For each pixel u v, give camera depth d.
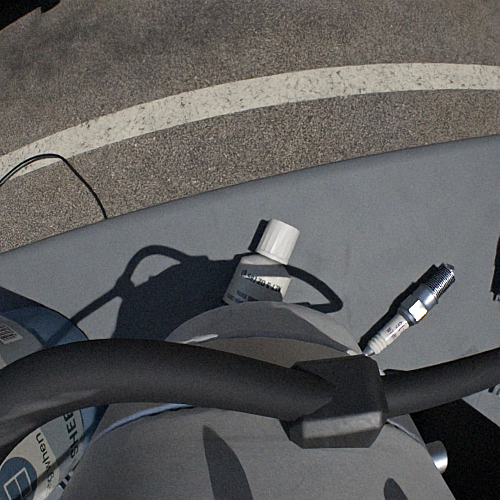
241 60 0.974
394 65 0.957
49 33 1.007
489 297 0.207
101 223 0.222
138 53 0.987
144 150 0.976
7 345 0.140
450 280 0.193
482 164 0.210
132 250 0.217
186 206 0.217
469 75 0.947
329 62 0.965
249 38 0.976
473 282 0.208
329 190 0.214
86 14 1.003
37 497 0.106
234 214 0.215
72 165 0.984
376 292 0.211
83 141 0.984
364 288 0.211
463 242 0.209
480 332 0.207
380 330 0.201
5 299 0.220
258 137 0.965
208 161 0.968
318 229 0.213
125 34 0.992
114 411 0.055
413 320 0.193
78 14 1.005
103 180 0.978
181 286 0.215
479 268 0.208
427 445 0.066
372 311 0.211
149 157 0.974
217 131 0.970
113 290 0.217
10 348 0.140
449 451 0.129
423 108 0.951
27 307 0.209
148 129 0.977
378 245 0.212
